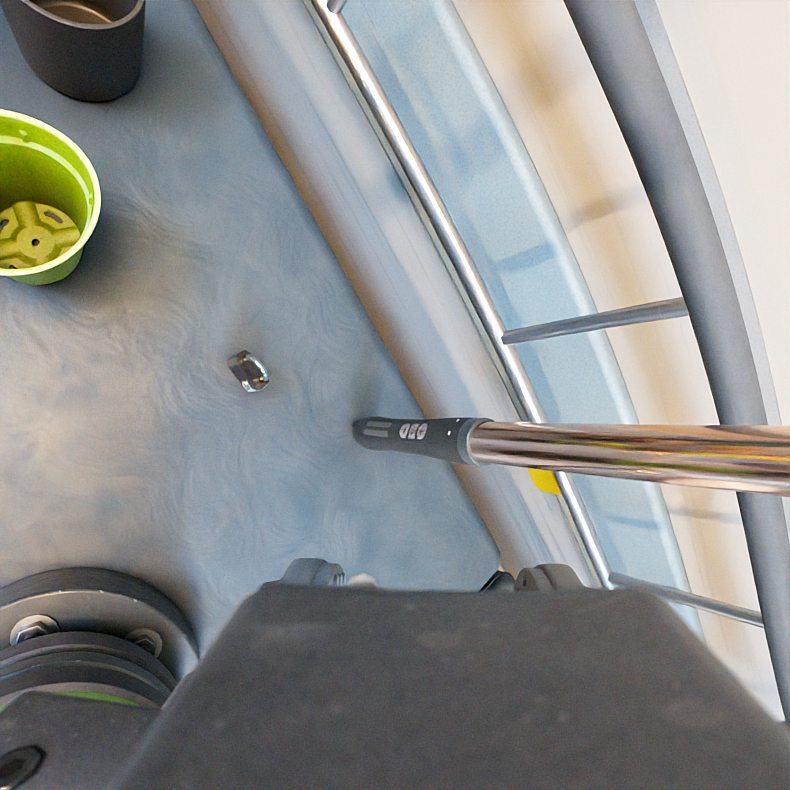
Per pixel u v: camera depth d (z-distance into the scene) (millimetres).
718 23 238
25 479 271
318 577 86
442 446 284
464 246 386
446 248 387
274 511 368
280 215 379
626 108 215
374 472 421
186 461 332
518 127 377
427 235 544
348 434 408
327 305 401
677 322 373
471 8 338
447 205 461
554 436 214
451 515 468
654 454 168
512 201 402
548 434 218
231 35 579
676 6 248
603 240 383
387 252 620
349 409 409
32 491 273
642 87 205
